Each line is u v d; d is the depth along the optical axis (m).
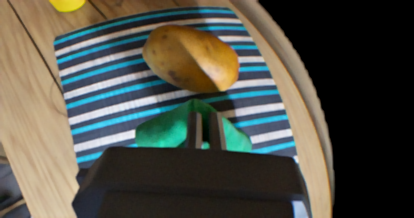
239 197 0.077
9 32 0.376
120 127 0.308
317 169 0.197
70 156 0.334
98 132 0.318
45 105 0.348
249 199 0.075
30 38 0.361
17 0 0.374
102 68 0.315
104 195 0.104
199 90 0.236
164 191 0.091
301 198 0.061
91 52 0.321
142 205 0.091
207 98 0.267
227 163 0.086
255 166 0.080
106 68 0.313
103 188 0.102
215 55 0.195
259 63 0.231
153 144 0.198
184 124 0.161
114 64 0.309
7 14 0.380
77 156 0.328
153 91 0.292
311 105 0.199
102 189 0.102
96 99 0.319
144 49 0.259
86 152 0.323
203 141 0.147
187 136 0.127
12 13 0.376
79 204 0.115
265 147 0.239
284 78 0.215
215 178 0.084
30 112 0.356
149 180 0.094
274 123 0.231
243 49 0.239
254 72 0.237
